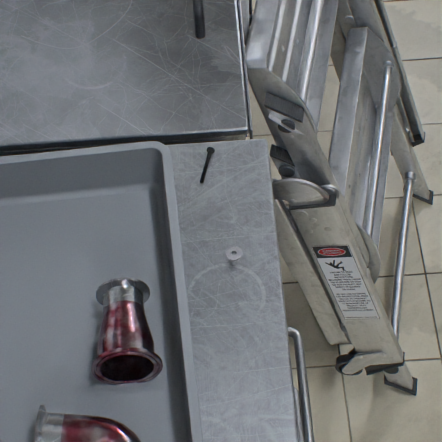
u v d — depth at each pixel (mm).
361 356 1903
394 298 2054
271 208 1172
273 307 1106
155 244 1147
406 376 2002
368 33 1913
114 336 1029
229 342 1086
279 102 1491
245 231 1157
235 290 1118
